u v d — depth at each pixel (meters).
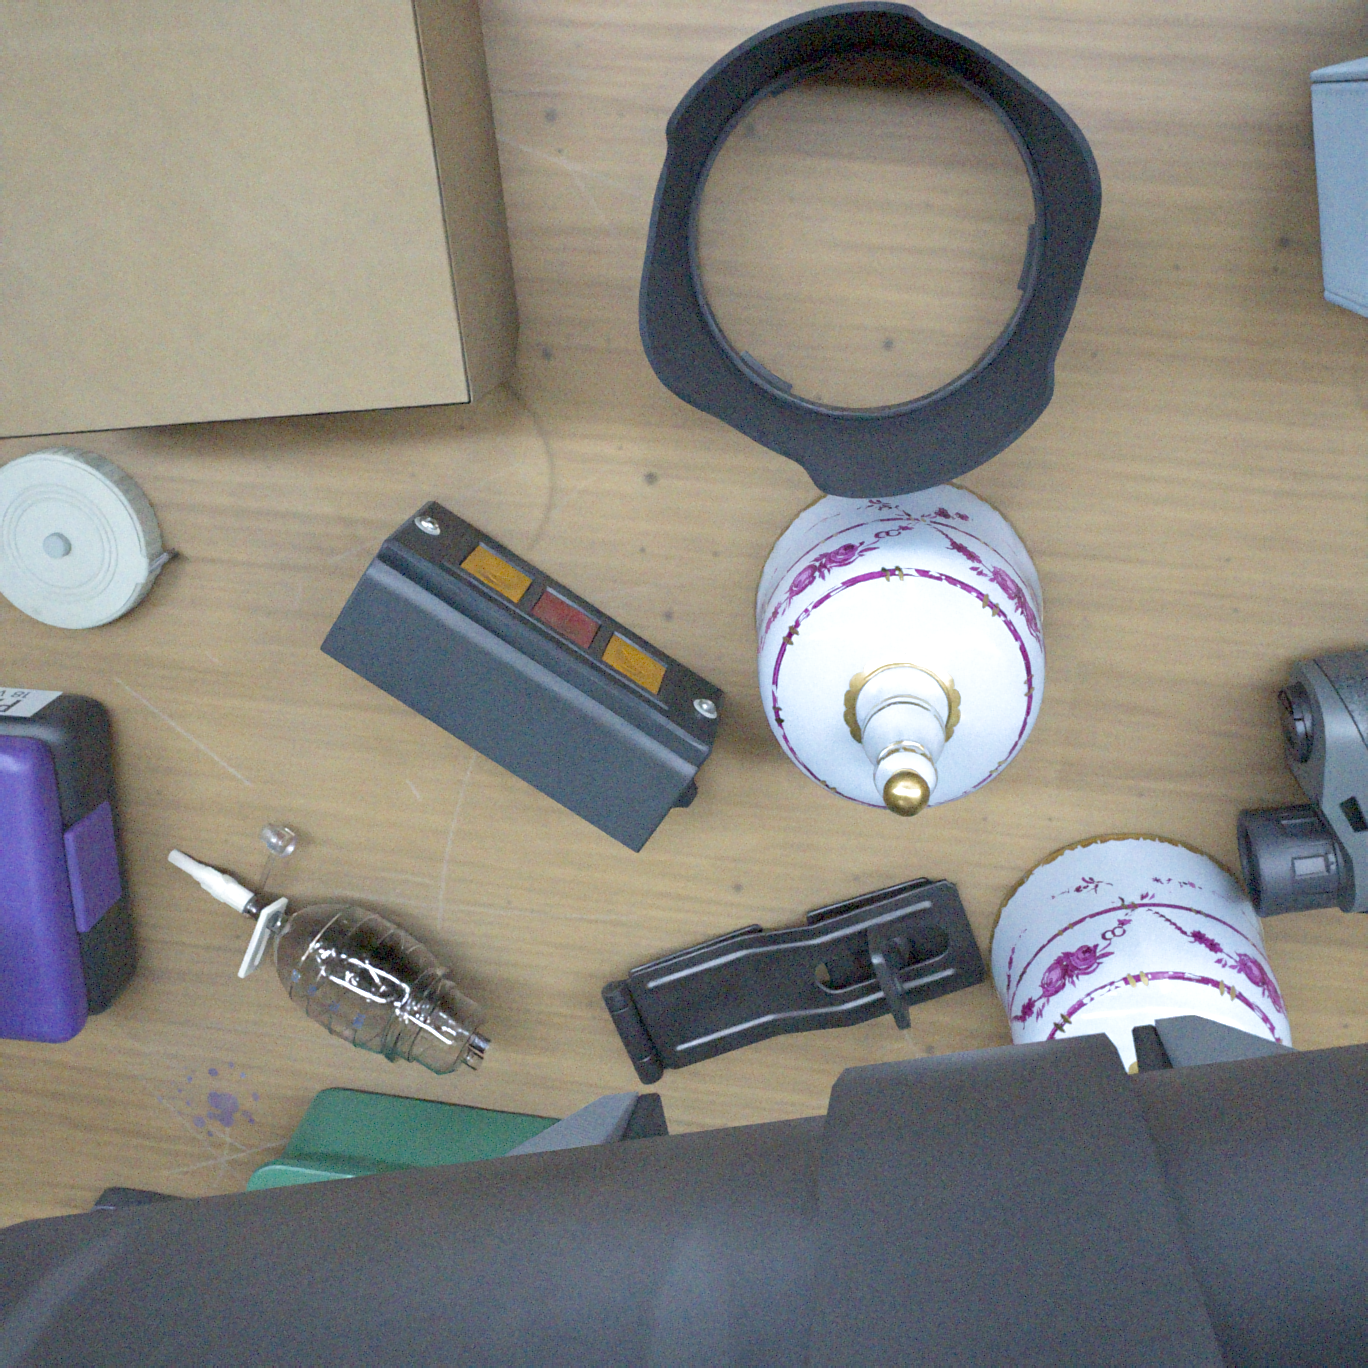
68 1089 0.520
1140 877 0.416
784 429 0.375
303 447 0.424
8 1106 0.526
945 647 0.348
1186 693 0.418
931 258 0.384
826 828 0.447
